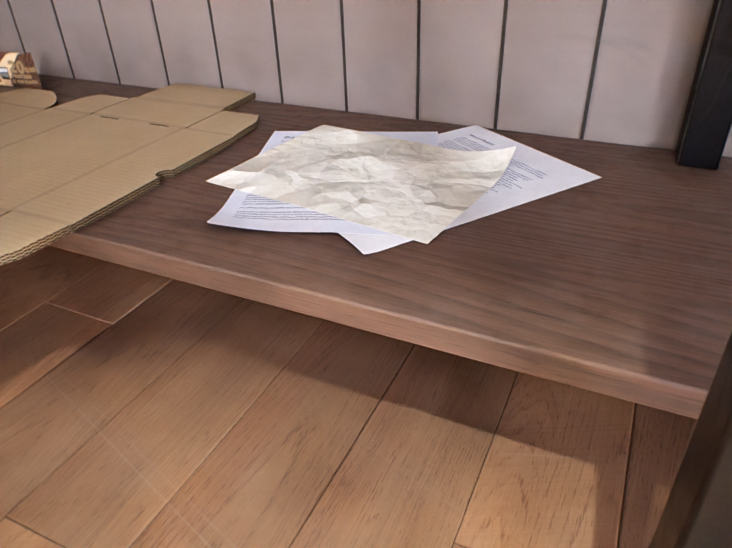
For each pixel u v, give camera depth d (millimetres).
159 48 978
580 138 765
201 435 610
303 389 663
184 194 630
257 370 691
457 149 718
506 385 660
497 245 523
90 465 581
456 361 695
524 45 735
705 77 607
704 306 440
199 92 927
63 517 532
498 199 599
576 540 501
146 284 852
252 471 570
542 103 761
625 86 711
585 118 750
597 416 617
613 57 701
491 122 802
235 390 664
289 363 700
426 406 636
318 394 655
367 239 537
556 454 577
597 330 419
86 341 746
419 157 695
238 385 671
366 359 703
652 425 606
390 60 819
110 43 1018
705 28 649
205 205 607
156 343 739
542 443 589
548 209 579
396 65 819
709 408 208
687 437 591
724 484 189
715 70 601
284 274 492
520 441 592
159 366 702
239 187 639
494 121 801
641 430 601
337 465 573
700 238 524
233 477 564
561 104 752
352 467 571
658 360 391
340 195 613
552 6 701
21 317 793
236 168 685
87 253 571
